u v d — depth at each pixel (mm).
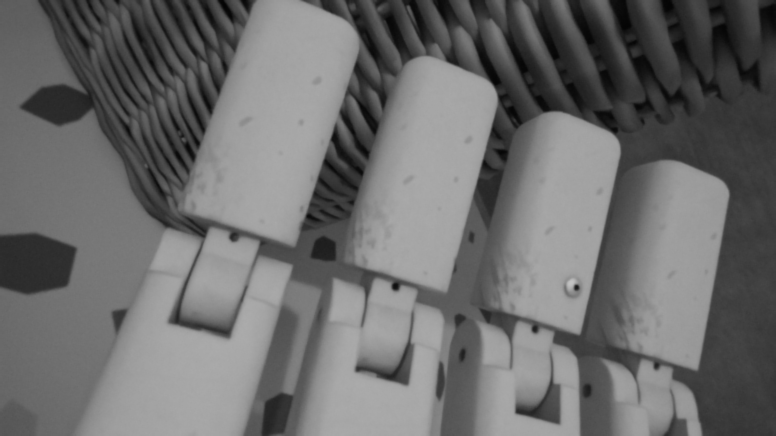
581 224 65
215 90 134
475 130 62
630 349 66
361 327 55
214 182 53
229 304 54
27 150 147
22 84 151
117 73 151
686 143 424
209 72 133
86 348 144
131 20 143
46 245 144
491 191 520
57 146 154
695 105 97
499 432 56
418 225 59
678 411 67
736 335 450
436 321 61
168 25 132
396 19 100
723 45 86
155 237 172
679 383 71
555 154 65
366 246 58
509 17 91
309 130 57
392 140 60
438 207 60
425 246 59
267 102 56
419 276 58
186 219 166
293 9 57
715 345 461
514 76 94
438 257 59
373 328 57
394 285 63
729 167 415
